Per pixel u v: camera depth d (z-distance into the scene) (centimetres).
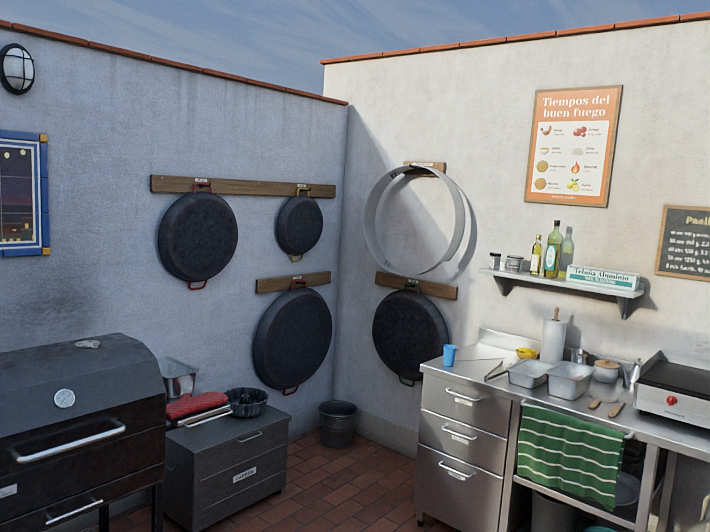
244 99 313.2
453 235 317.5
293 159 348.3
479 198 323.0
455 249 326.8
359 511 304.4
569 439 226.2
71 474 183.5
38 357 191.1
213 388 325.5
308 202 352.5
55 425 177.1
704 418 215.0
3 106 223.4
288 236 345.3
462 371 272.4
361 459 361.7
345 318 397.1
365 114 371.9
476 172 323.1
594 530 256.1
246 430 288.7
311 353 375.8
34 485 174.8
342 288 396.8
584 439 224.0
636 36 264.6
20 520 172.9
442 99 333.8
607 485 218.5
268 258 344.0
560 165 290.3
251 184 322.3
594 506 233.6
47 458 176.7
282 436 308.4
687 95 253.1
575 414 231.3
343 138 381.2
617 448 215.7
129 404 196.0
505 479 257.3
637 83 265.8
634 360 275.7
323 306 376.5
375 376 383.2
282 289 353.5
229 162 311.4
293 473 339.2
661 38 258.1
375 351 381.6
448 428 274.1
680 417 220.3
